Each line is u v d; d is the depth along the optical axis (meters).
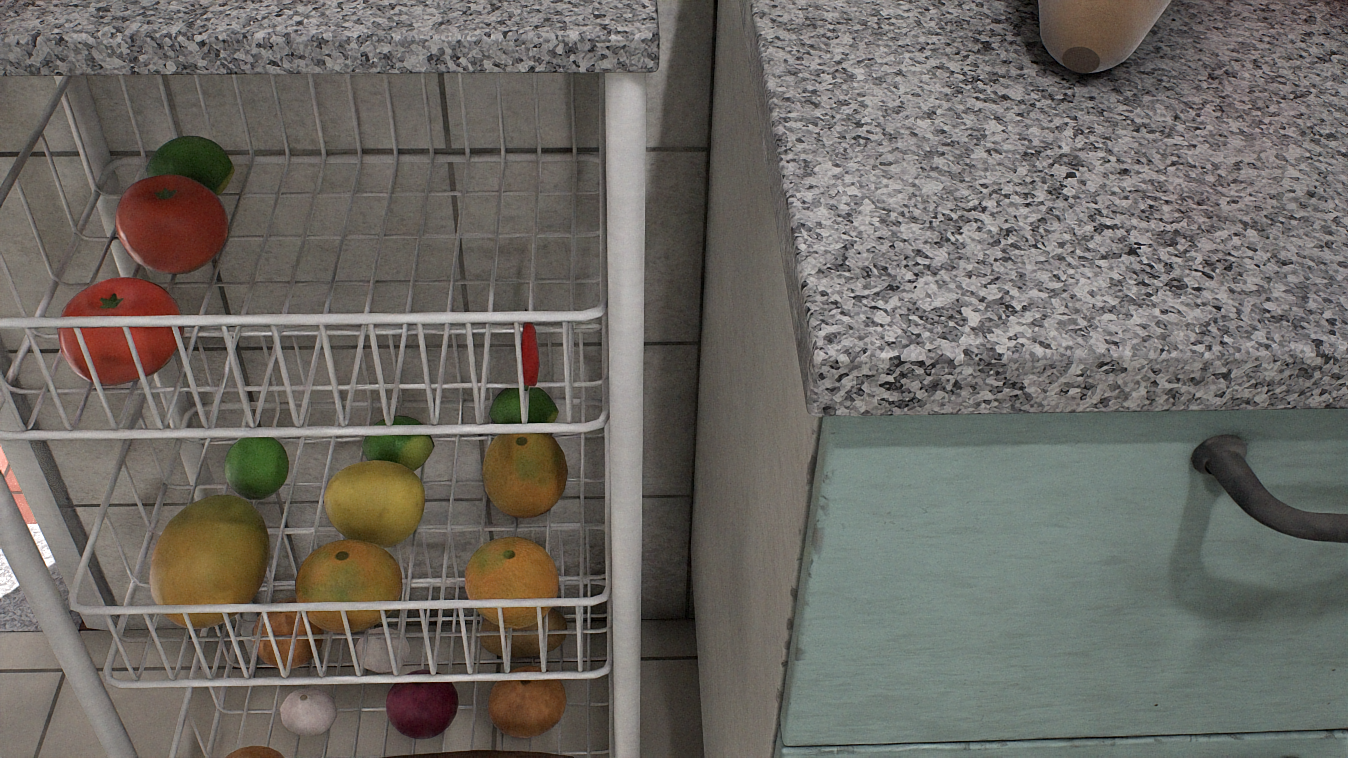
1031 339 0.454
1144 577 0.559
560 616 1.241
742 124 0.770
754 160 0.710
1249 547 0.549
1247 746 0.659
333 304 1.109
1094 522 0.533
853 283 0.474
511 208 1.049
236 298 1.100
